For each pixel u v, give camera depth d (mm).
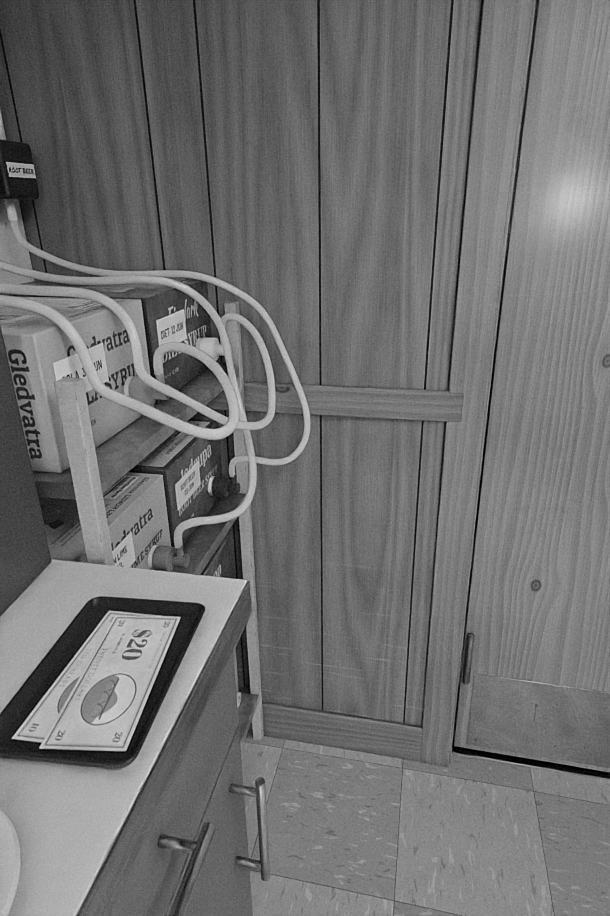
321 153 1025
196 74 1018
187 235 1125
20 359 659
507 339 1119
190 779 588
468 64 936
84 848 390
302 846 1316
